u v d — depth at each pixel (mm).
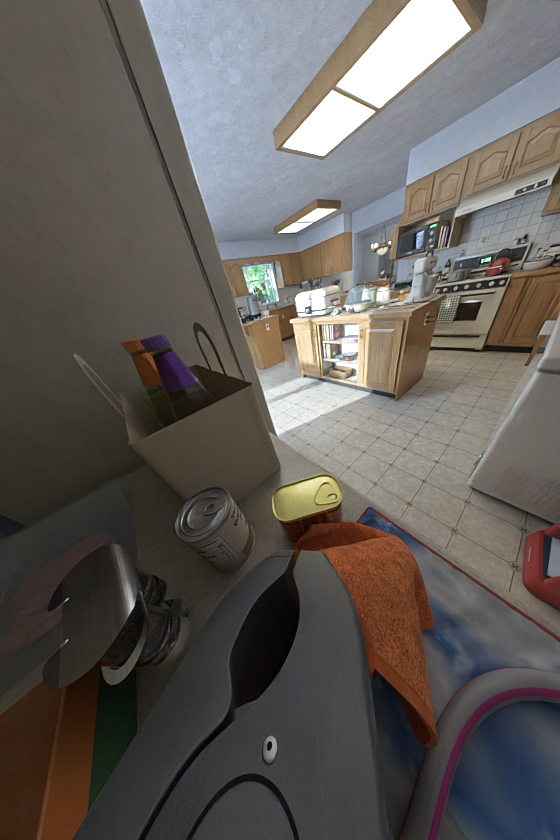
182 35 972
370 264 7503
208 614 244
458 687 170
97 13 301
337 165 2382
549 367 697
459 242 2686
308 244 5075
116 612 151
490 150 2021
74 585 174
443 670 178
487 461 1011
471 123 2027
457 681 172
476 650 184
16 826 112
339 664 59
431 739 132
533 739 146
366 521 299
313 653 62
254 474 377
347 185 2957
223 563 263
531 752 143
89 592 167
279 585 99
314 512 244
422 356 2133
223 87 1245
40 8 274
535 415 788
